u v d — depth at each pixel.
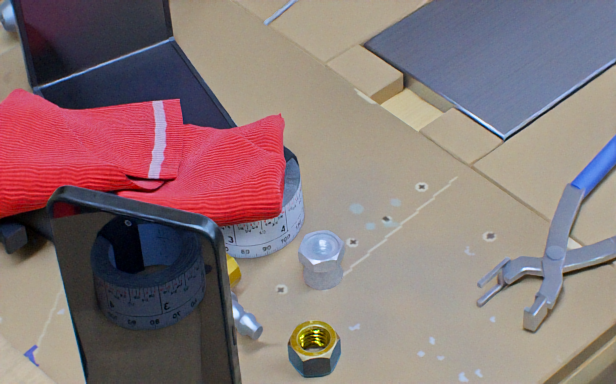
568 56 0.877
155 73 0.876
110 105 0.855
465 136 0.827
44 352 0.724
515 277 0.733
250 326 0.704
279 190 0.733
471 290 0.737
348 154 0.822
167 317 0.567
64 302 0.749
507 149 0.817
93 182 0.735
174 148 0.804
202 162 0.769
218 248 0.532
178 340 0.573
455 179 0.801
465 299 0.733
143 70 0.879
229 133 0.783
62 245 0.563
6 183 0.739
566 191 0.771
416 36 0.902
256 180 0.734
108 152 0.788
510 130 0.829
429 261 0.755
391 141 0.828
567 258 0.739
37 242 0.784
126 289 0.565
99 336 0.591
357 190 0.799
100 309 0.579
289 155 0.777
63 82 0.875
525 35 0.895
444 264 0.752
